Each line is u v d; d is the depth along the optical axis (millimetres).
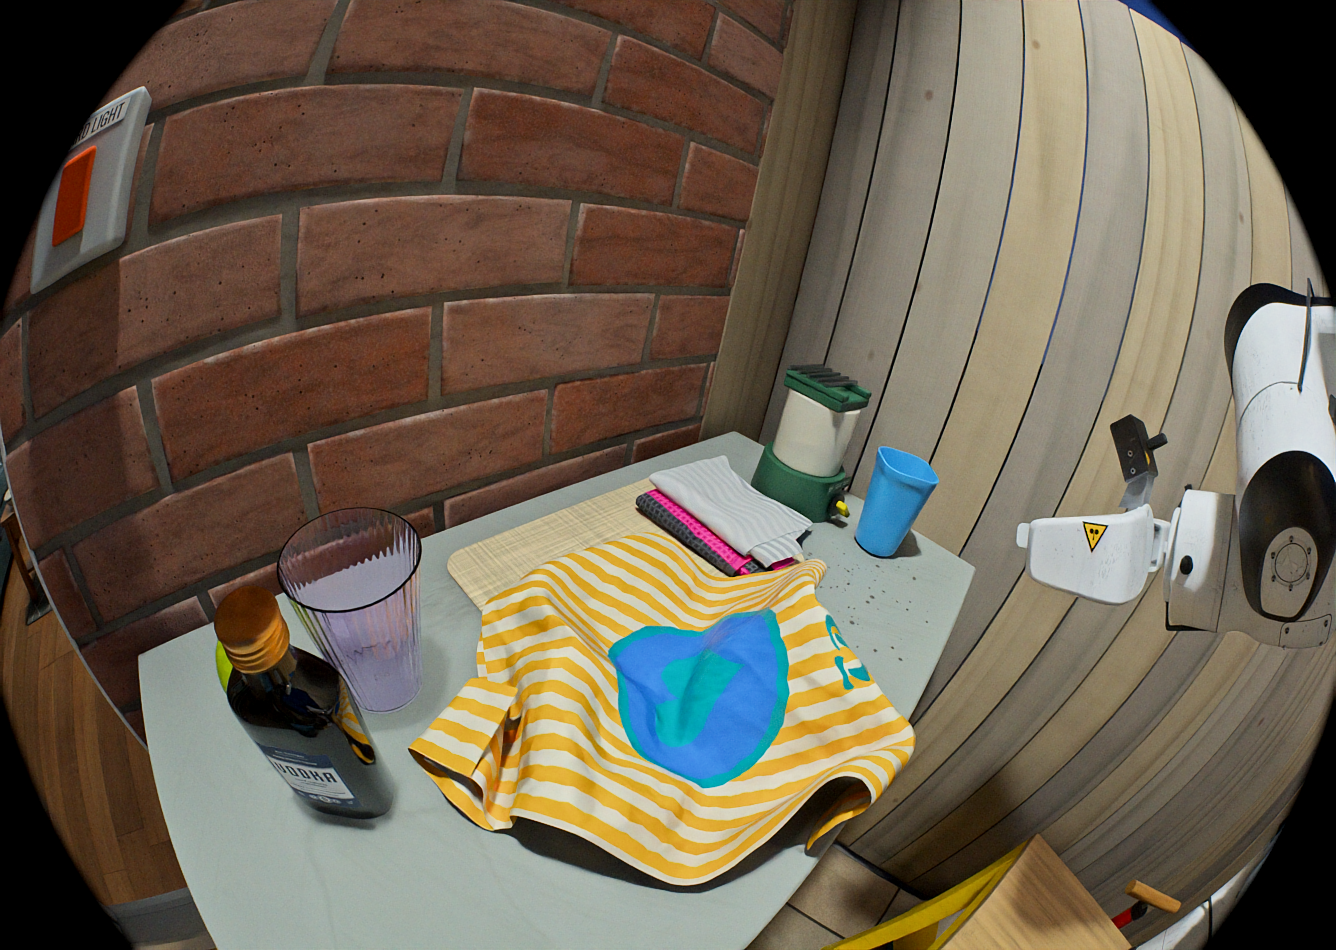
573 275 404
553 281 395
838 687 245
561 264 390
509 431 439
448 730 227
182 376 188
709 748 272
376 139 216
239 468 253
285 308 235
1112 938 185
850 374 681
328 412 295
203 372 201
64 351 88
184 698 189
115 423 149
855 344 661
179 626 234
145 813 428
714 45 345
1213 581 140
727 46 354
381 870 169
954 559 529
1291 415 58
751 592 381
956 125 434
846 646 256
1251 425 93
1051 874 314
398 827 194
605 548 379
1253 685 250
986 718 654
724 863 196
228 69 92
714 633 339
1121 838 441
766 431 808
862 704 240
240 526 267
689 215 467
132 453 168
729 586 404
